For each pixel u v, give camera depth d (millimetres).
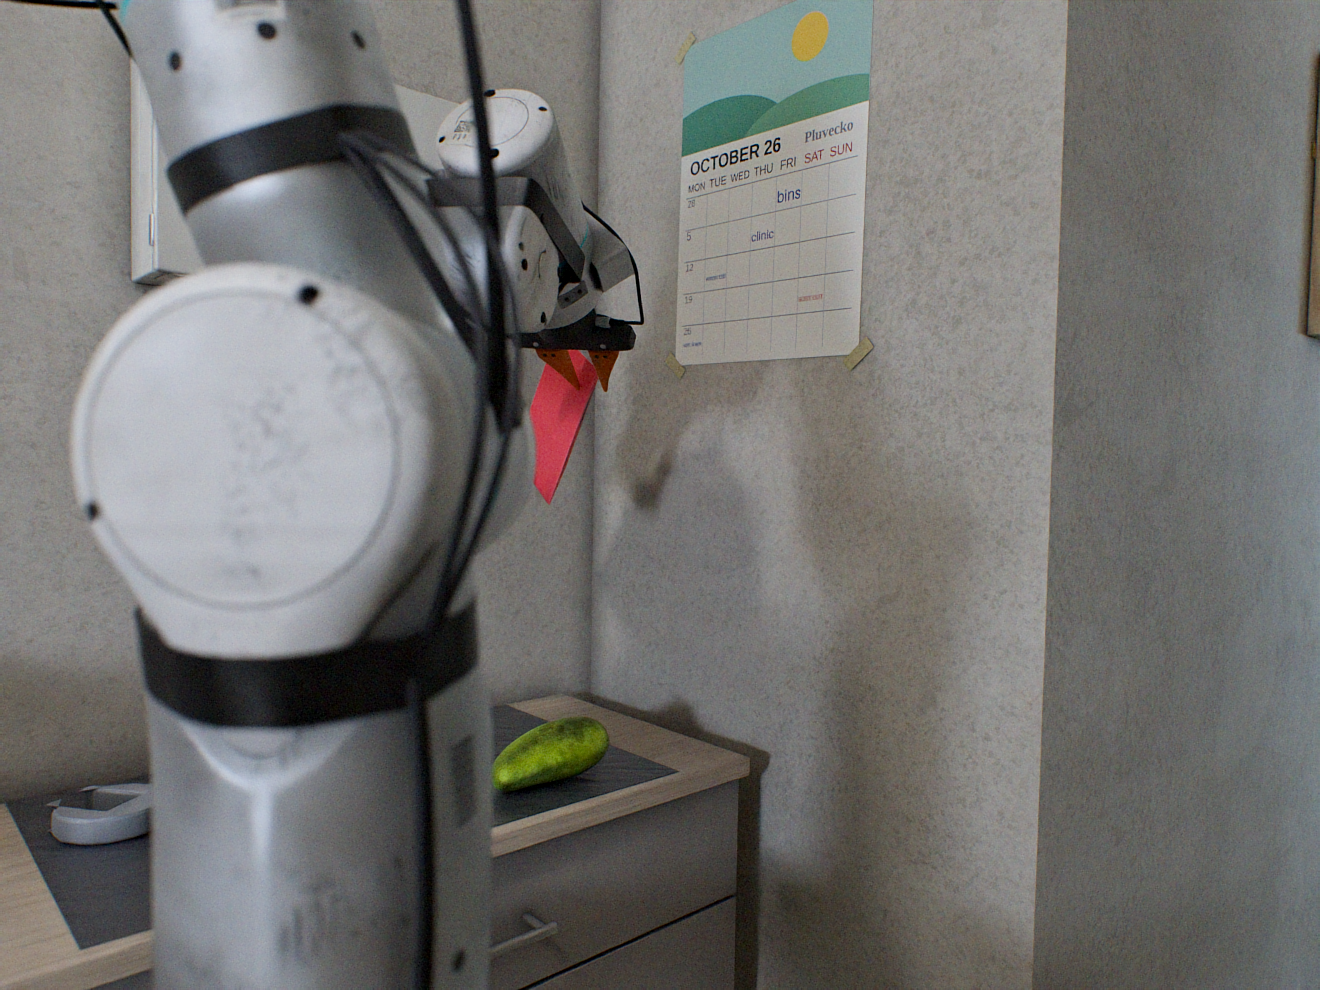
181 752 307
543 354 960
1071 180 872
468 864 343
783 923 1123
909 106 976
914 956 988
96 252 937
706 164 1198
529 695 1323
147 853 787
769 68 1117
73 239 923
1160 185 1021
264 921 301
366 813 308
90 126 929
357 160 367
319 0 381
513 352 309
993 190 908
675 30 1239
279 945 302
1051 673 890
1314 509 1534
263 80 366
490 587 1271
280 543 285
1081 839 955
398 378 285
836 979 1065
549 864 900
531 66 1278
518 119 720
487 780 359
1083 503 922
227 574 286
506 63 1251
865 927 1034
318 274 384
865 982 1035
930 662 968
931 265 960
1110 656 985
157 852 321
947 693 954
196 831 305
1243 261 1227
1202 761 1204
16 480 900
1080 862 956
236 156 363
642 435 1302
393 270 396
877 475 1013
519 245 687
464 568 308
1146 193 995
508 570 1290
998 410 908
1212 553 1194
